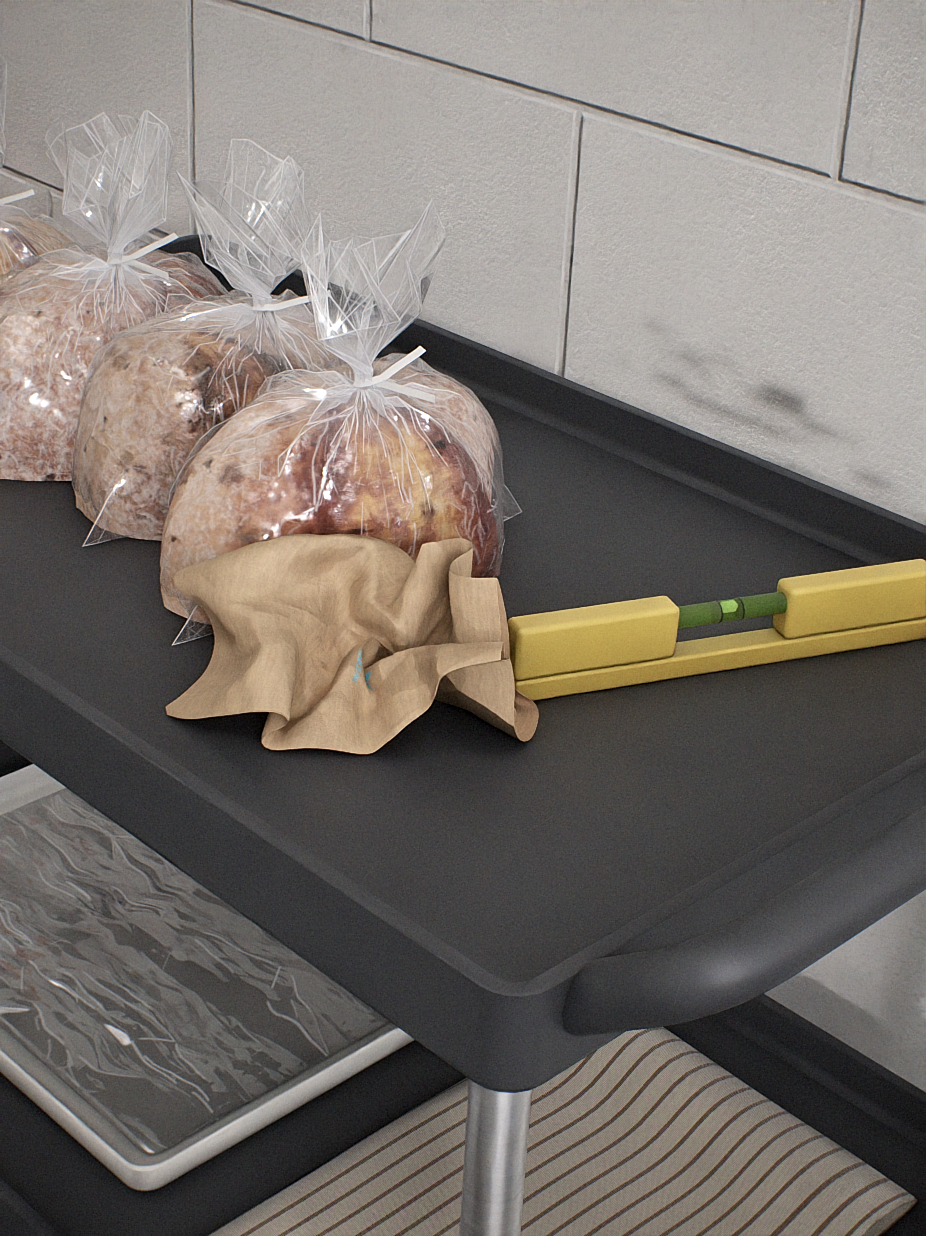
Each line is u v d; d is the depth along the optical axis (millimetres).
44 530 1135
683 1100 1249
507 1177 827
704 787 937
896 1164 1236
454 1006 776
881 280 1210
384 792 921
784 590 1030
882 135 1180
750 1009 1332
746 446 1323
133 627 1043
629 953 792
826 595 1032
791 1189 1188
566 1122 1248
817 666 1040
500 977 809
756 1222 1175
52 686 933
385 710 955
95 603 1063
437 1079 1284
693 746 967
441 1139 1229
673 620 1004
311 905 826
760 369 1295
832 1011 1419
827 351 1254
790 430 1293
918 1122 1254
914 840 788
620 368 1382
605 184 1343
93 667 1006
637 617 996
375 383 1046
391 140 1477
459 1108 1253
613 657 1001
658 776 943
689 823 910
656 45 1278
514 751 956
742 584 1116
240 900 865
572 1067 1283
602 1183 1204
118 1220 1168
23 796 1533
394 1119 1251
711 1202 1193
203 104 1620
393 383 1045
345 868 868
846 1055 1281
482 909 848
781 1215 1176
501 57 1375
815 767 956
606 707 995
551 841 893
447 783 930
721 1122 1234
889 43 1159
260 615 958
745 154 1254
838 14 1177
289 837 887
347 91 1495
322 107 1520
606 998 753
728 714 994
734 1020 1344
